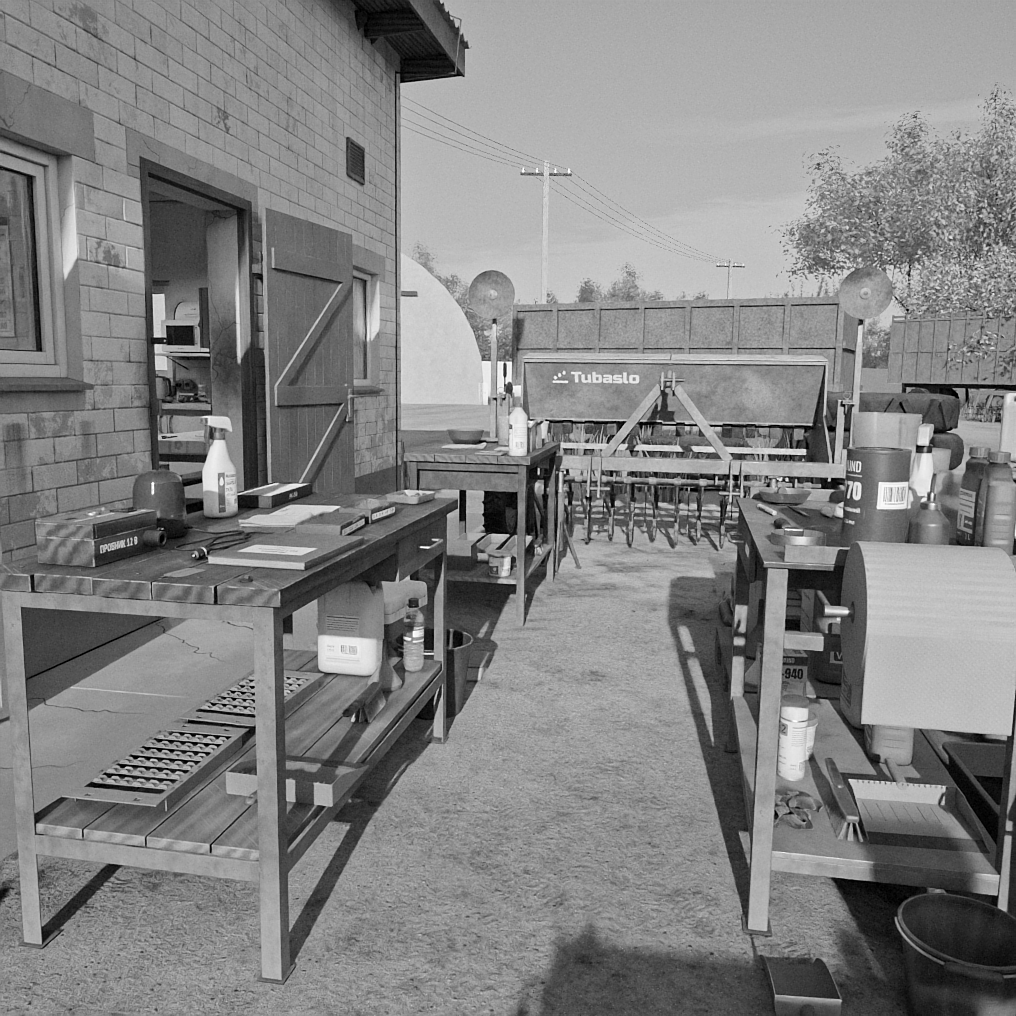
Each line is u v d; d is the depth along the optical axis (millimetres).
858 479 1792
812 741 2353
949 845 1921
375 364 7227
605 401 5869
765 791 1873
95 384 3763
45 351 3591
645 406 5276
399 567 2345
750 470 5224
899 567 1549
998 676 1494
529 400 5965
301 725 2331
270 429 5159
